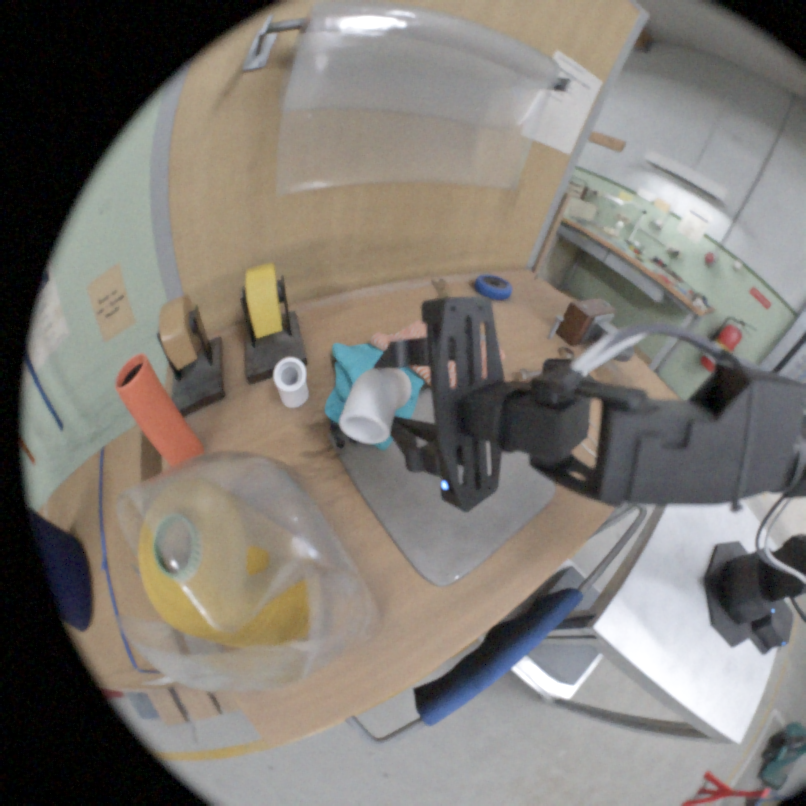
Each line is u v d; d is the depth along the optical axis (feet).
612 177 6.087
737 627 1.022
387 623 0.845
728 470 0.367
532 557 1.162
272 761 0.986
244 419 1.094
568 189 6.652
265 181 0.911
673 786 1.460
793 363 4.593
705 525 1.448
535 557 1.165
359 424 0.822
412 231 1.908
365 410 0.718
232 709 0.821
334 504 1.044
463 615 0.943
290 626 0.568
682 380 7.321
